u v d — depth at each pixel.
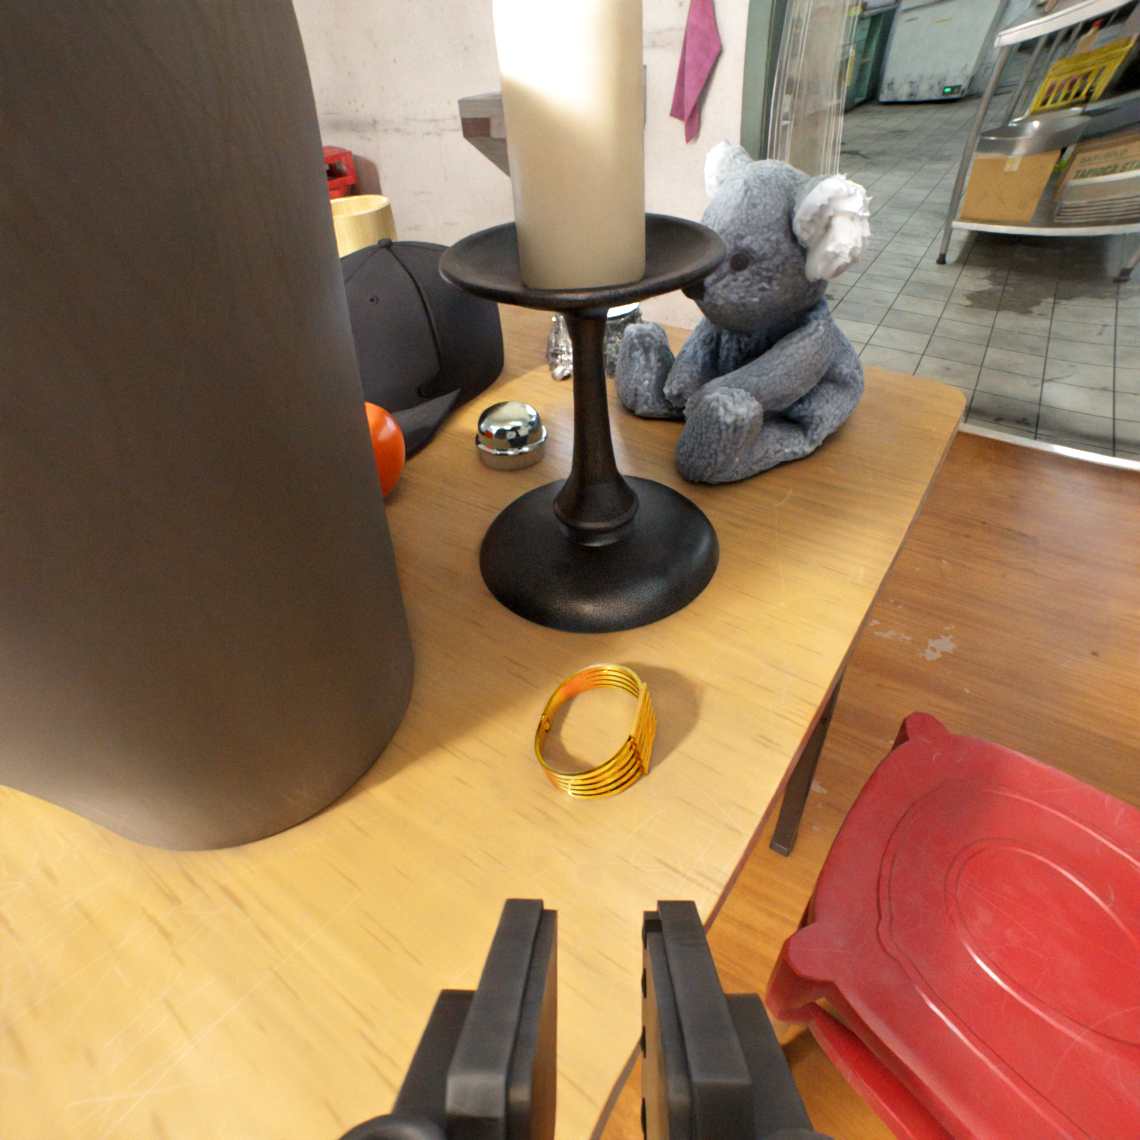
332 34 2.289
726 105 1.764
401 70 2.222
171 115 0.148
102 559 0.169
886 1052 0.438
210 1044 0.227
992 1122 0.416
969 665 1.263
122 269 0.145
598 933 0.248
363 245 0.642
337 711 0.272
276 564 0.218
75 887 0.272
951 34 7.244
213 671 0.213
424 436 0.531
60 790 0.227
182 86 0.150
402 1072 0.216
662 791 0.293
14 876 0.280
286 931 0.253
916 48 7.410
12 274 0.132
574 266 0.291
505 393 0.600
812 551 0.410
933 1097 0.423
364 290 0.521
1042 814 0.550
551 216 0.280
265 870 0.273
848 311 2.660
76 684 0.186
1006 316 2.574
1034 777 0.576
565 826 0.283
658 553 0.391
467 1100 0.055
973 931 0.485
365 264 0.538
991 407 2.018
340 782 0.293
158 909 0.262
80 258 0.138
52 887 0.274
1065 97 5.177
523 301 0.266
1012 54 7.766
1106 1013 0.456
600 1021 0.225
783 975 0.490
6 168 0.128
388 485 0.459
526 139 0.266
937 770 0.591
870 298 2.764
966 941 0.478
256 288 0.183
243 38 0.168
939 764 0.595
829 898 0.510
